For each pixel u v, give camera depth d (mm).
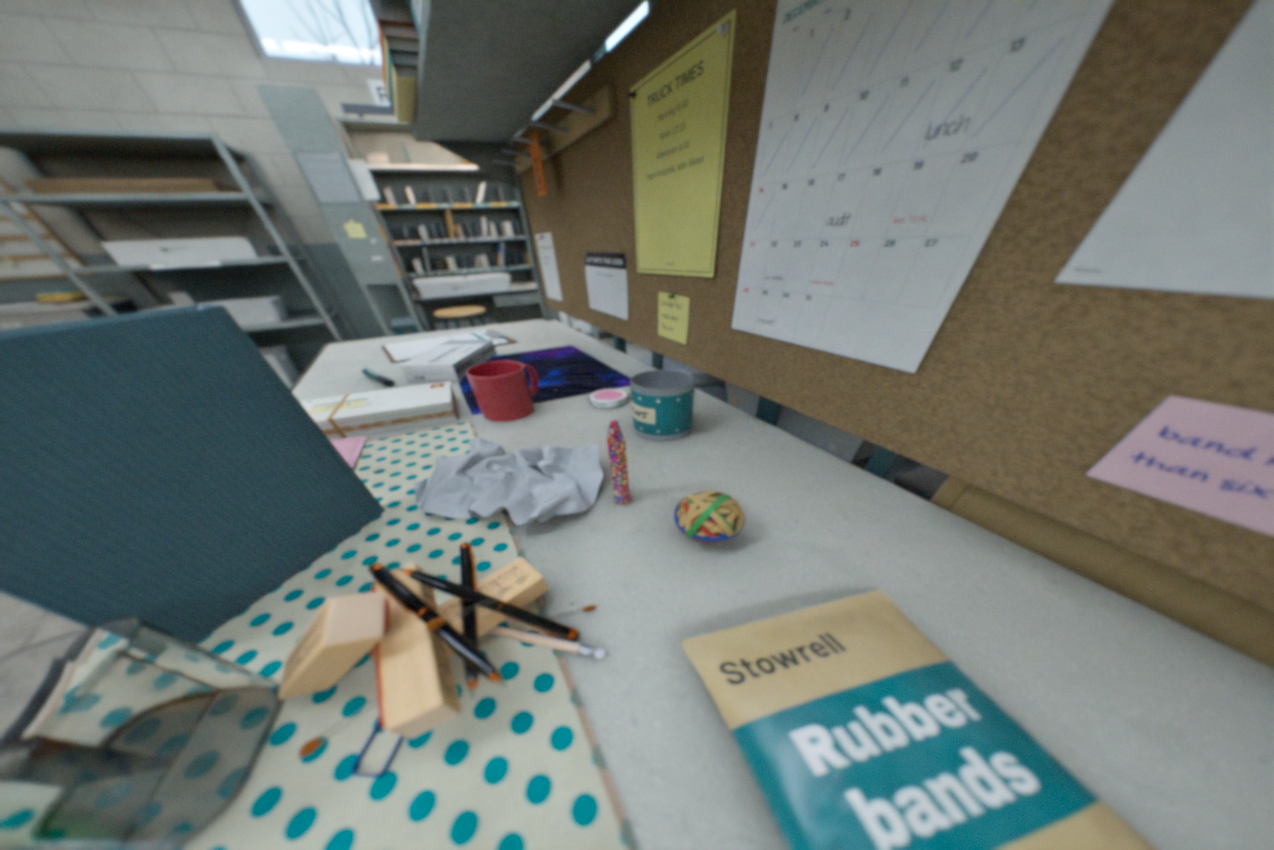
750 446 490
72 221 2202
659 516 376
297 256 2521
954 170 256
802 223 364
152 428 232
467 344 887
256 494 288
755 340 478
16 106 1916
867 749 175
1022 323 255
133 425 224
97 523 219
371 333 3147
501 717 222
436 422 592
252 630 281
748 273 445
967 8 224
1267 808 176
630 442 514
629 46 483
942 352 302
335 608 192
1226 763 191
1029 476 282
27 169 2039
